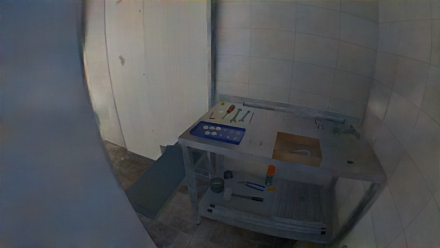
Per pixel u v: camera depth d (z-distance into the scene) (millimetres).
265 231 1070
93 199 102
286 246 1106
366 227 639
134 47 1395
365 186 812
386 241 418
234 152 819
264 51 1119
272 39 1061
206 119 1100
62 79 71
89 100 98
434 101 299
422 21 272
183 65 1314
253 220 1139
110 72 1648
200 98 1394
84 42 1687
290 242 1133
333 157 744
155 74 1446
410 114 473
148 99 1603
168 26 1200
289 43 1032
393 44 577
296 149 809
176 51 1278
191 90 1390
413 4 288
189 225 1308
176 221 1335
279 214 1156
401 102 553
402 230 346
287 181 1450
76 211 87
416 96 424
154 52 1349
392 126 631
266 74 1189
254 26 1060
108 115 2101
